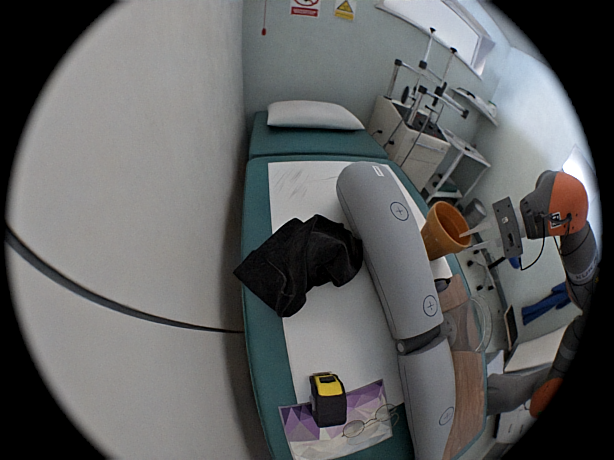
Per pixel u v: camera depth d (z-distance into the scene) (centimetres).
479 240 136.8
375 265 30.5
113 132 7.2
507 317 67.7
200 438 8.5
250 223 41.6
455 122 104.9
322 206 46.7
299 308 28.9
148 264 14.3
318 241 32.6
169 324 16.3
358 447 13.9
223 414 17.9
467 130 110.2
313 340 28.3
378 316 31.4
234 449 12.7
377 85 85.4
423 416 12.5
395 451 11.5
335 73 78.4
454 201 172.6
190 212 27.2
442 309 31.7
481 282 110.3
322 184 51.9
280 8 35.0
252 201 45.7
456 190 149.9
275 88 83.9
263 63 67.2
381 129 97.5
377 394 21.6
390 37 50.0
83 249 5.3
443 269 38.5
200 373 18.3
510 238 18.1
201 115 28.5
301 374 24.4
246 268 34.4
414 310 22.9
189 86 19.7
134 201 12.3
